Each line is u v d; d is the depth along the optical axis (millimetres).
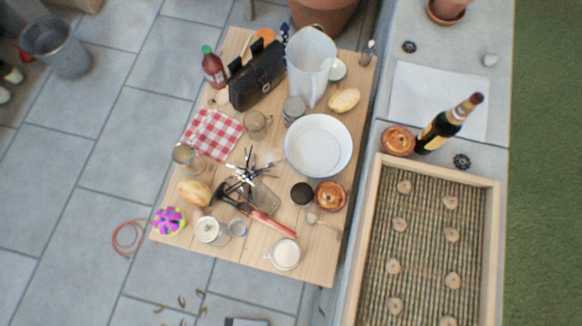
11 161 1703
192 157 808
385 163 835
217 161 922
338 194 844
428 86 930
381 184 825
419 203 810
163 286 1508
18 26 1849
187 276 1522
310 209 880
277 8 2030
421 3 1032
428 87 929
